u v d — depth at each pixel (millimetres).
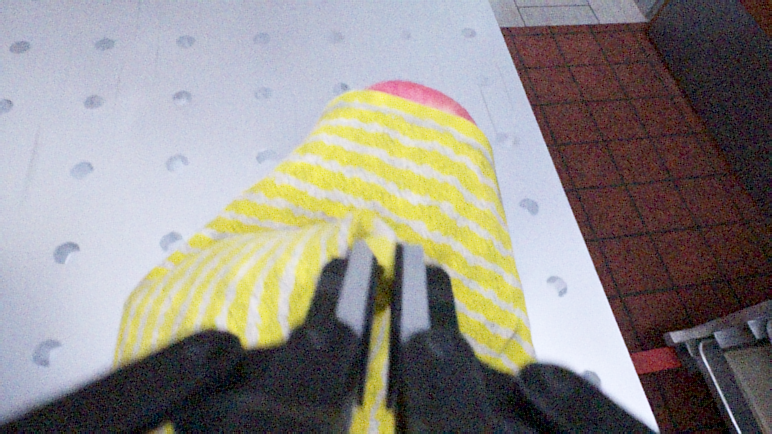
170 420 63
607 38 1597
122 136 267
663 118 1435
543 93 1435
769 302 749
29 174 249
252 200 190
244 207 192
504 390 76
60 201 243
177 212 247
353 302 89
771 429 795
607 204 1253
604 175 1301
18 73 281
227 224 194
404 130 190
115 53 297
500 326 198
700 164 1358
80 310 218
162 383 64
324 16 334
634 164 1332
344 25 332
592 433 63
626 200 1266
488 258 195
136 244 236
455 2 357
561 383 69
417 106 197
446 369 72
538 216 269
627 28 1635
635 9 1694
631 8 1694
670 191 1297
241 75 299
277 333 132
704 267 1188
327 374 69
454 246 191
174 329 149
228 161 266
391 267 108
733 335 808
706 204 1288
